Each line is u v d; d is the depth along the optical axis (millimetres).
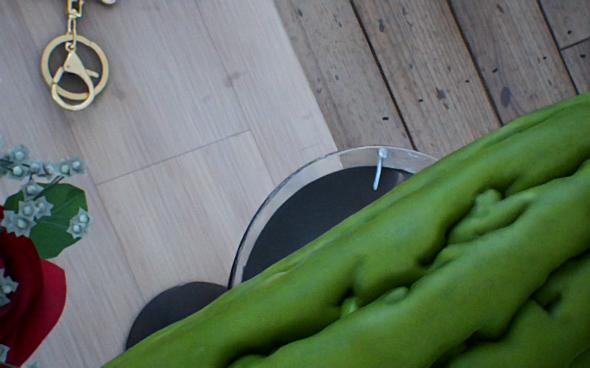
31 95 457
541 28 1630
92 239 455
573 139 113
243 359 103
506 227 106
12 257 238
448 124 1504
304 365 98
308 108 520
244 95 505
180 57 494
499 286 102
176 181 479
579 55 1656
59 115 460
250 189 495
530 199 108
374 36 1480
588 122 114
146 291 460
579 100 124
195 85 494
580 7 1679
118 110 474
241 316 104
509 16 1605
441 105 1506
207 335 103
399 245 105
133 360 105
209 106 495
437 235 106
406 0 1520
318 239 116
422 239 105
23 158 227
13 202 276
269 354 103
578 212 106
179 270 470
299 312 103
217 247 481
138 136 475
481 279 102
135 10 489
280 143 509
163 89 486
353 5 1482
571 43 1653
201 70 498
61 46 468
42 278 241
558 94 1616
